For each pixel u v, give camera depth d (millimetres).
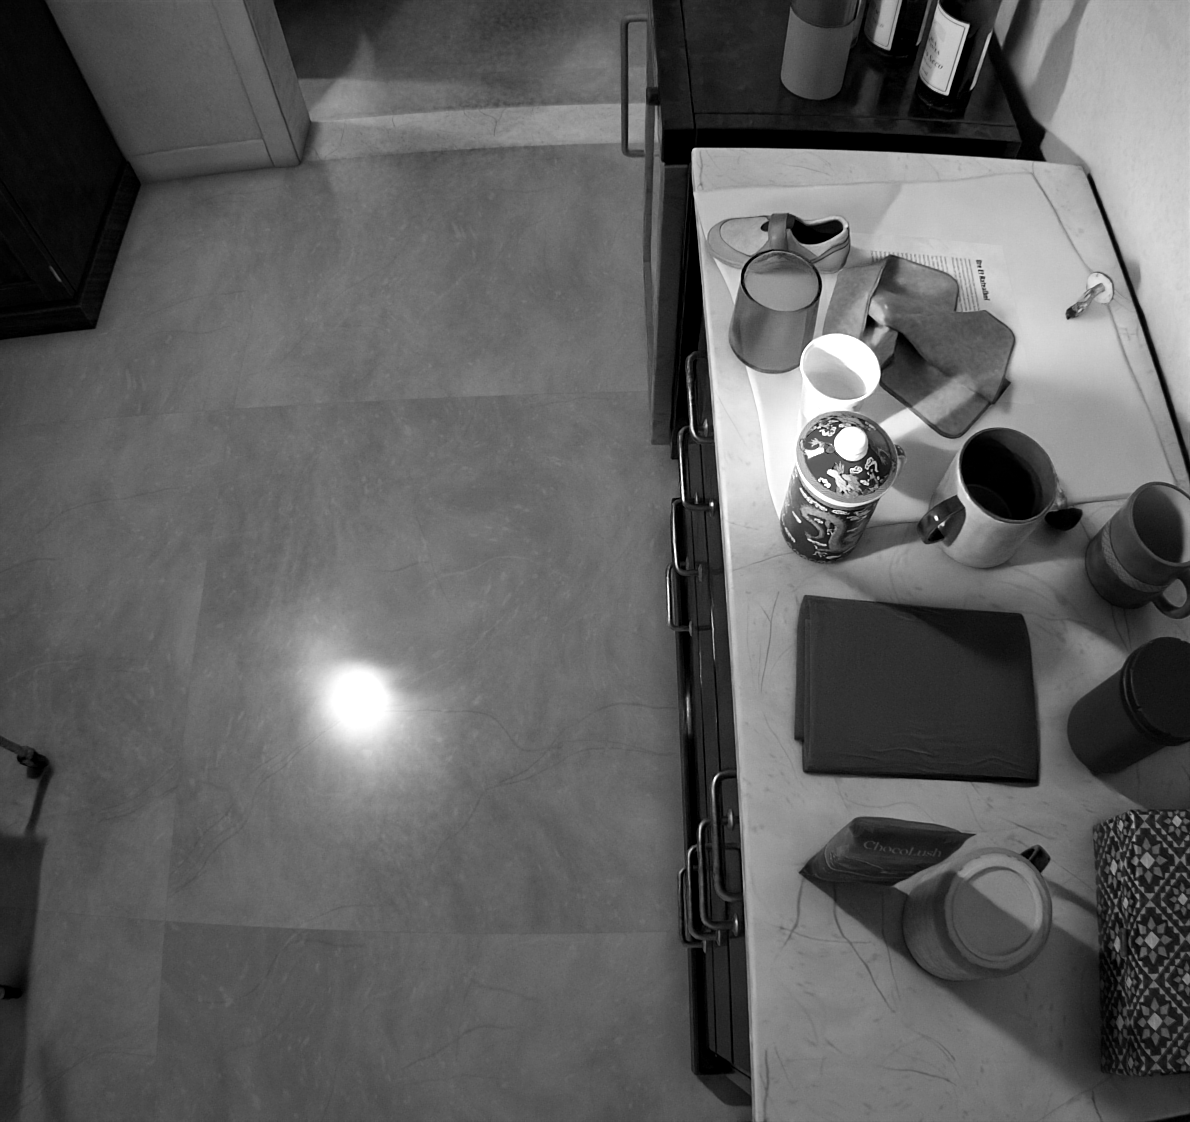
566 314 2073
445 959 1560
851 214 1009
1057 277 976
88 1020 1508
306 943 1569
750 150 1050
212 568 1850
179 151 2213
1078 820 751
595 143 2287
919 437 896
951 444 893
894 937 720
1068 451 889
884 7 1135
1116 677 695
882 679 798
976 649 804
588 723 1719
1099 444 892
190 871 1617
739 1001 954
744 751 783
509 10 2523
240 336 2074
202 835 1643
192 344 2071
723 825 1126
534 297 2094
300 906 1594
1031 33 1164
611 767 1687
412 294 2106
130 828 1646
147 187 2285
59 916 1580
